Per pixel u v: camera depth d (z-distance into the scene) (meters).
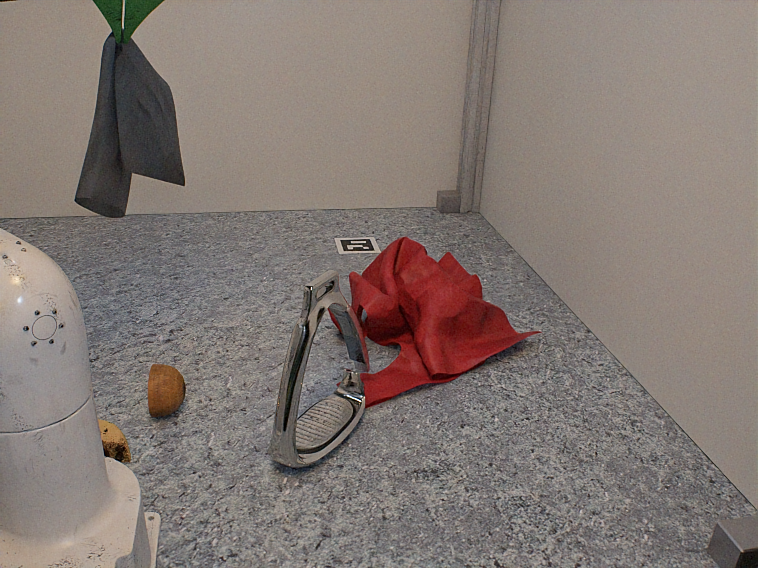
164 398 0.706
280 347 0.874
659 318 0.783
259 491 0.637
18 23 1.116
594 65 0.900
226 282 1.040
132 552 0.472
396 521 0.610
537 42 1.070
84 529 0.480
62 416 0.441
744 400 0.648
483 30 1.226
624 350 0.861
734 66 0.640
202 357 0.845
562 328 0.950
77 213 1.269
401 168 1.350
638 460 0.698
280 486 0.644
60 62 1.154
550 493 0.650
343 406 0.732
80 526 0.478
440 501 0.635
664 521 0.620
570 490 0.654
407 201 1.382
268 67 1.223
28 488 0.447
